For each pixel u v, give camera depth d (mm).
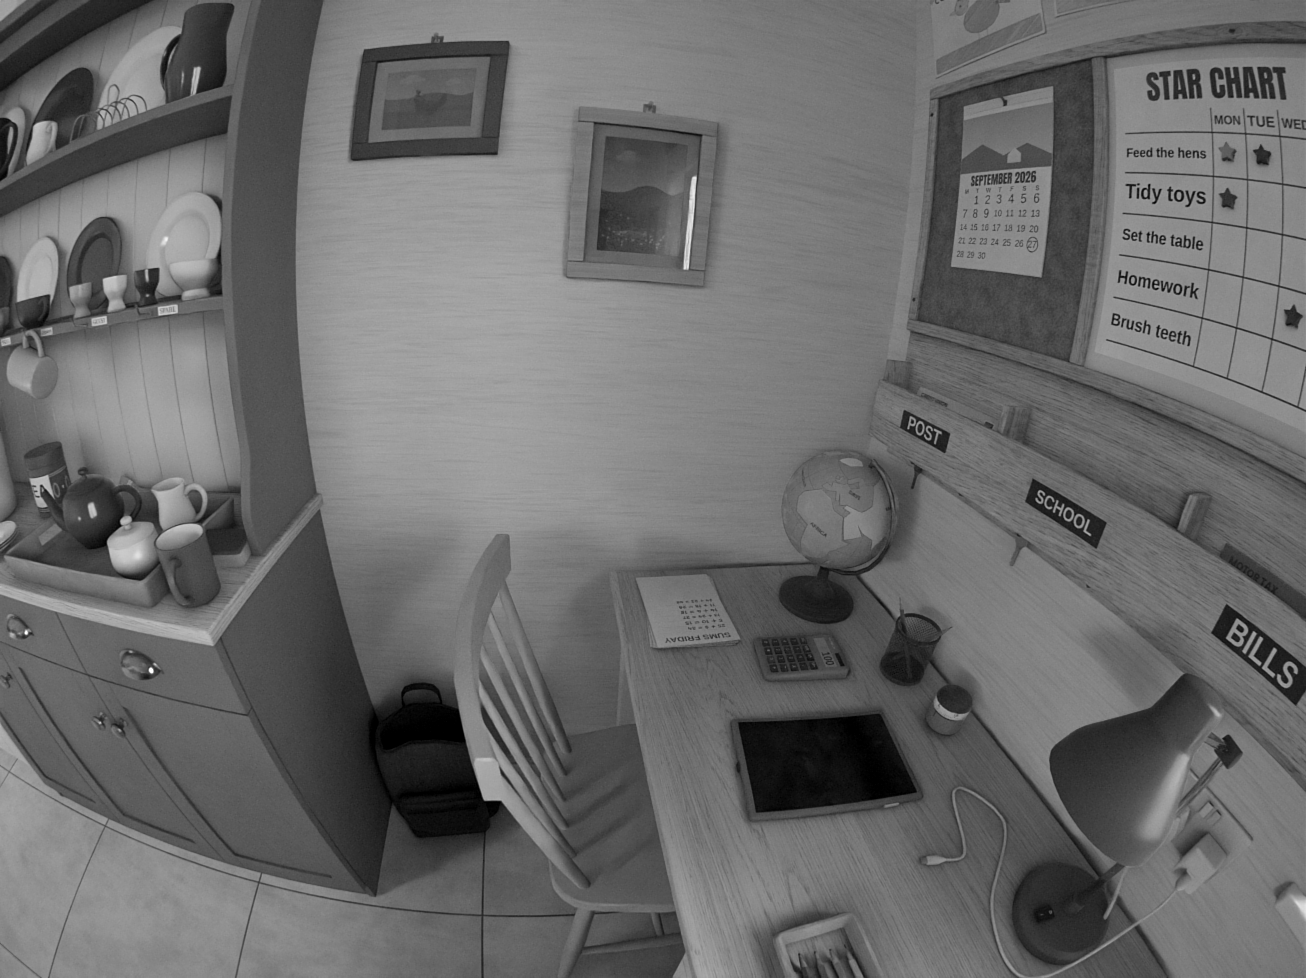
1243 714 225
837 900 419
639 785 854
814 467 872
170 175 579
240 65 420
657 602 942
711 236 859
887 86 784
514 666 752
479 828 1048
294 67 543
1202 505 335
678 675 773
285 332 722
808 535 851
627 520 1040
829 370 993
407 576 1002
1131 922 282
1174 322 375
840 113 799
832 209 870
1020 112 538
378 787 1036
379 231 753
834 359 986
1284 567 237
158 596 499
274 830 685
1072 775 235
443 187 747
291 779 642
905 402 834
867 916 394
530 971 752
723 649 839
